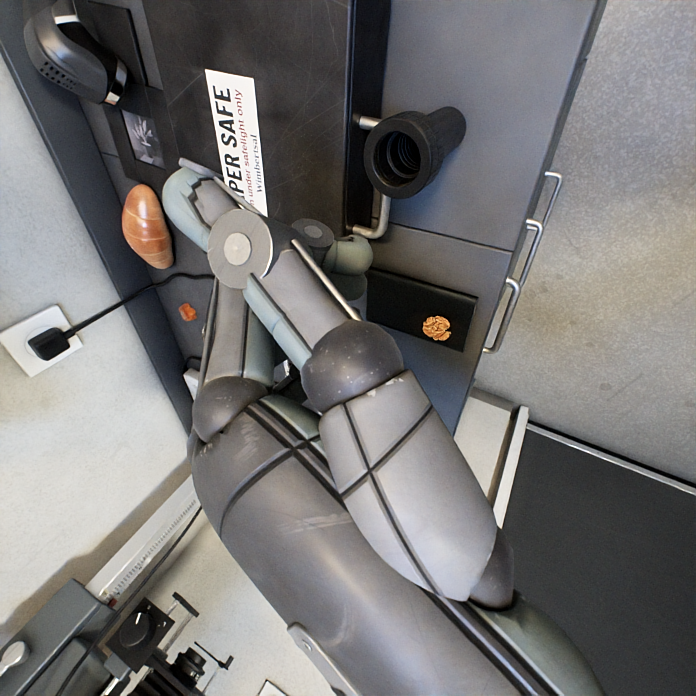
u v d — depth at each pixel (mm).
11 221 484
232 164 349
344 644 76
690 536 1211
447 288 387
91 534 767
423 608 75
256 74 286
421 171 232
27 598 686
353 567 76
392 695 73
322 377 87
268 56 274
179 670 597
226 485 85
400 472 78
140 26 384
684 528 1229
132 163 506
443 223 353
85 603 642
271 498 81
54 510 675
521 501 1284
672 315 1064
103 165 544
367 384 85
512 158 295
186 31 293
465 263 366
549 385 1400
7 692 557
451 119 274
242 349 101
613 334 1175
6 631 670
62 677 578
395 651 73
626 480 1352
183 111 340
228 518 88
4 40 414
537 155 286
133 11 378
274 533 80
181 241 567
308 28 250
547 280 1175
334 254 146
